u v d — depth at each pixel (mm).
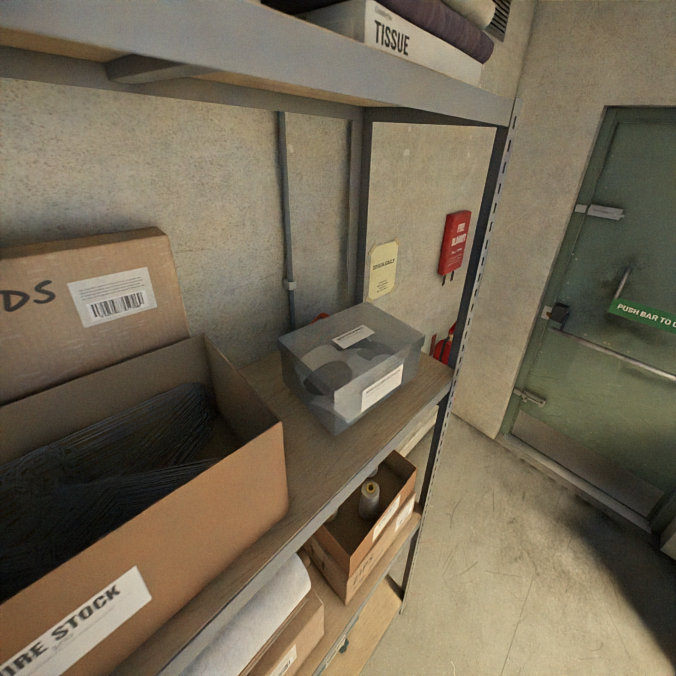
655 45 1157
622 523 1729
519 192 1613
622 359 1513
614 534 1676
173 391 545
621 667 1243
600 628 1341
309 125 728
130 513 422
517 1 1230
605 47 1249
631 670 1238
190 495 330
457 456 2025
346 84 267
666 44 1138
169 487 418
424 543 1576
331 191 842
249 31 200
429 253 1368
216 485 352
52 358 424
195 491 333
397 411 673
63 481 422
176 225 588
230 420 581
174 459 515
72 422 448
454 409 2329
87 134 461
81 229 490
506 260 1756
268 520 448
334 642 774
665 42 1139
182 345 530
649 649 1294
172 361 526
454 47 438
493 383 2036
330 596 847
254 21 200
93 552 273
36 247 404
